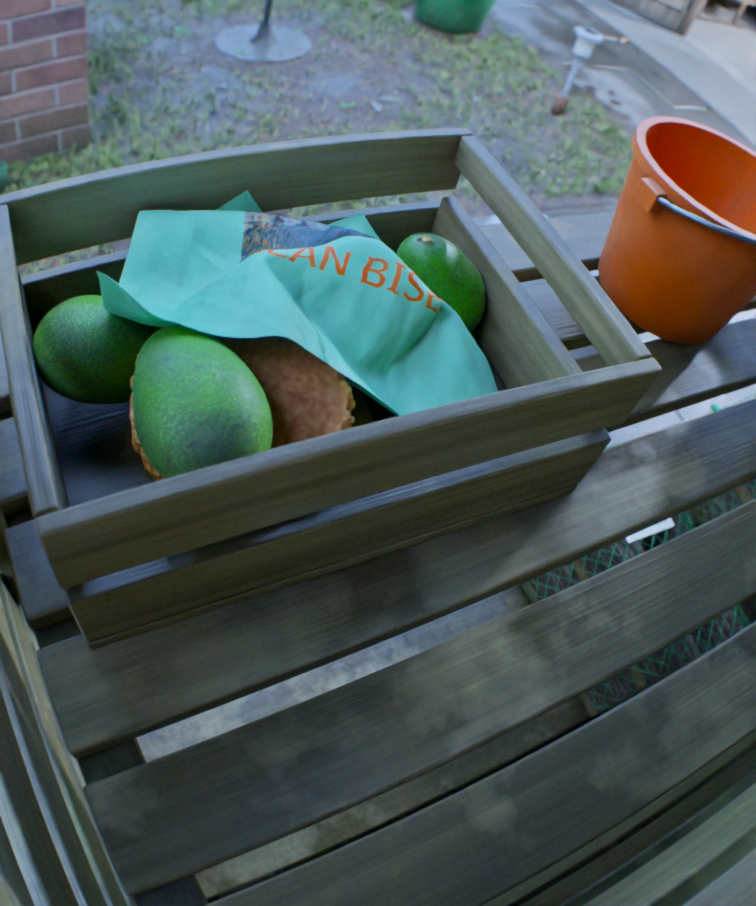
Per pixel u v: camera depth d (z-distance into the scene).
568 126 2.291
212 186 0.473
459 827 0.430
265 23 2.115
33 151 1.658
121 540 0.340
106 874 0.638
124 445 0.490
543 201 2.006
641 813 0.662
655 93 2.655
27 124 1.575
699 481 0.605
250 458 0.347
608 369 0.429
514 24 2.710
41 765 0.557
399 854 0.415
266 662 0.454
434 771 1.073
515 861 0.426
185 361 0.351
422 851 0.418
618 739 0.479
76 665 0.424
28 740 0.544
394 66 2.263
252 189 0.492
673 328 0.661
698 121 2.617
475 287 0.539
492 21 2.664
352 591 0.490
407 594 0.497
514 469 0.476
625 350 0.449
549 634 0.506
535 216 0.490
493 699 0.475
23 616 0.835
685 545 0.569
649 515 0.574
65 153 1.722
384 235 0.595
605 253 0.679
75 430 0.487
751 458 0.634
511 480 0.490
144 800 0.396
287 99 2.023
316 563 0.468
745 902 0.244
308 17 2.339
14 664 0.618
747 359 0.703
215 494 0.344
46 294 0.482
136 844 0.383
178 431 0.340
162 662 0.439
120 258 0.492
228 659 0.449
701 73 2.954
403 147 0.516
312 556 0.456
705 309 0.629
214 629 0.456
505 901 0.575
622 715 0.488
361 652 1.138
